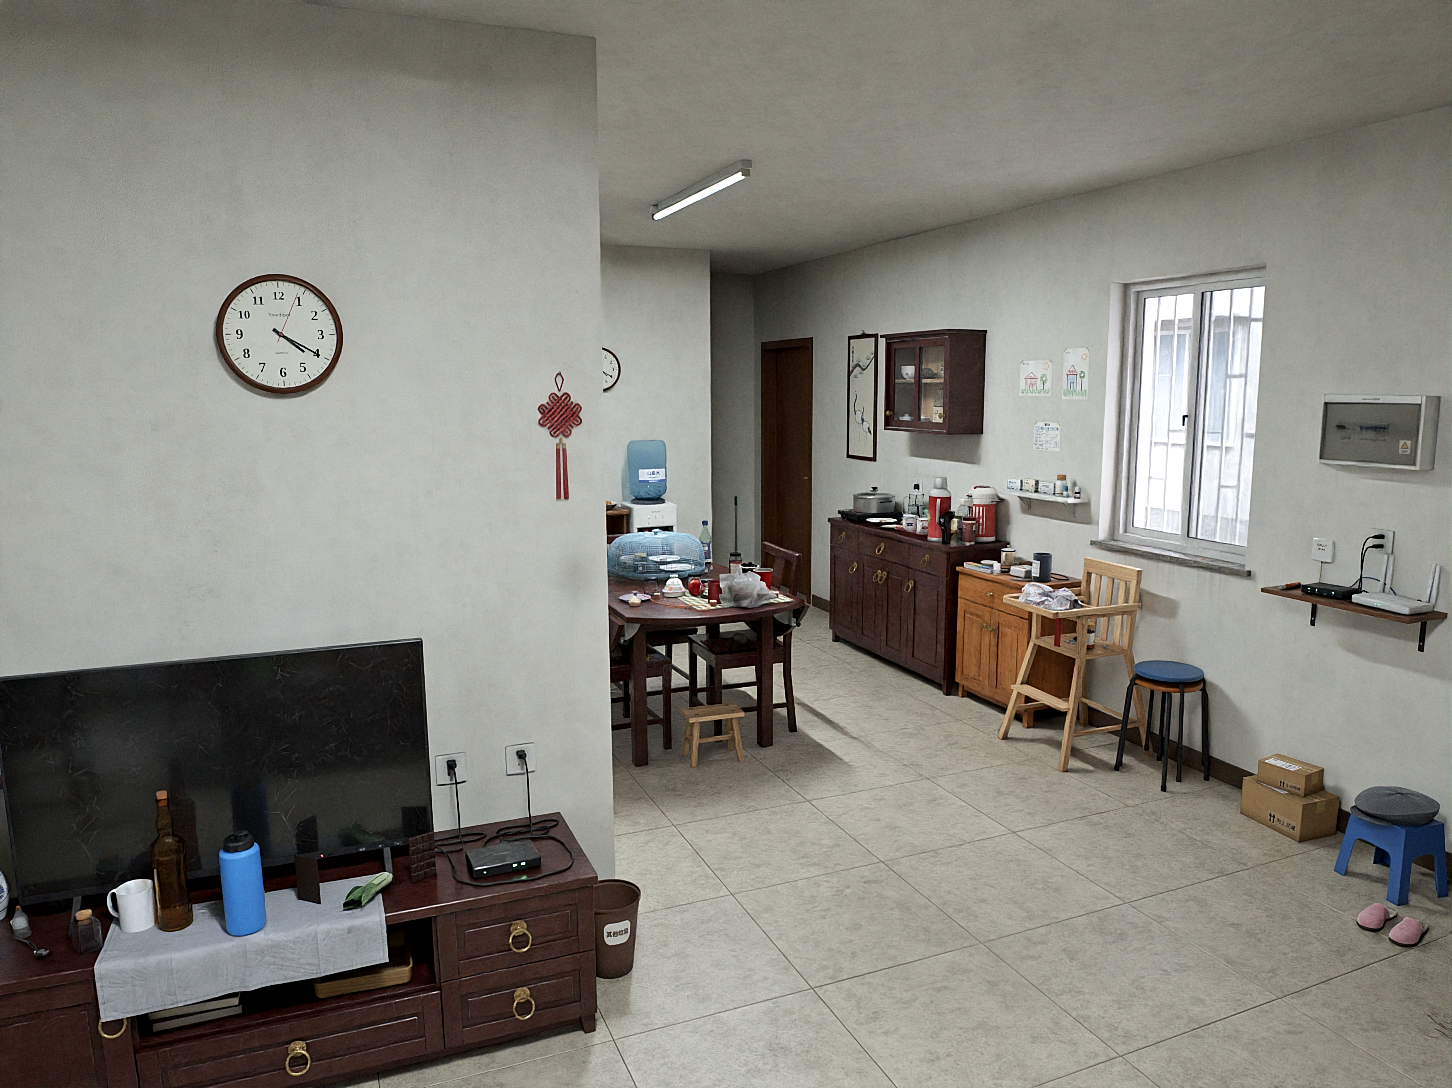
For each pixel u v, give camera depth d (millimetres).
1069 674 5156
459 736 2857
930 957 3051
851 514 6499
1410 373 3513
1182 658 4571
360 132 2534
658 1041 2661
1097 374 4955
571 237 2782
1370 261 3620
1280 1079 2472
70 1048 2173
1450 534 3420
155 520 2477
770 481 8724
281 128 2462
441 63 2585
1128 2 2463
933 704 5500
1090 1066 2543
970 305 5868
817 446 7764
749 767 4605
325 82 2486
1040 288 5298
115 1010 2177
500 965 2543
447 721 2837
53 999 2143
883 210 5477
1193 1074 2501
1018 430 5544
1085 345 5019
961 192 4960
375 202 2572
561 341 2812
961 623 5527
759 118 3576
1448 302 3372
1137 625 4816
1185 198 4379
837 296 7321
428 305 2660
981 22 2615
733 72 3044
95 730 2317
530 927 2563
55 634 2424
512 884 2547
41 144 2271
